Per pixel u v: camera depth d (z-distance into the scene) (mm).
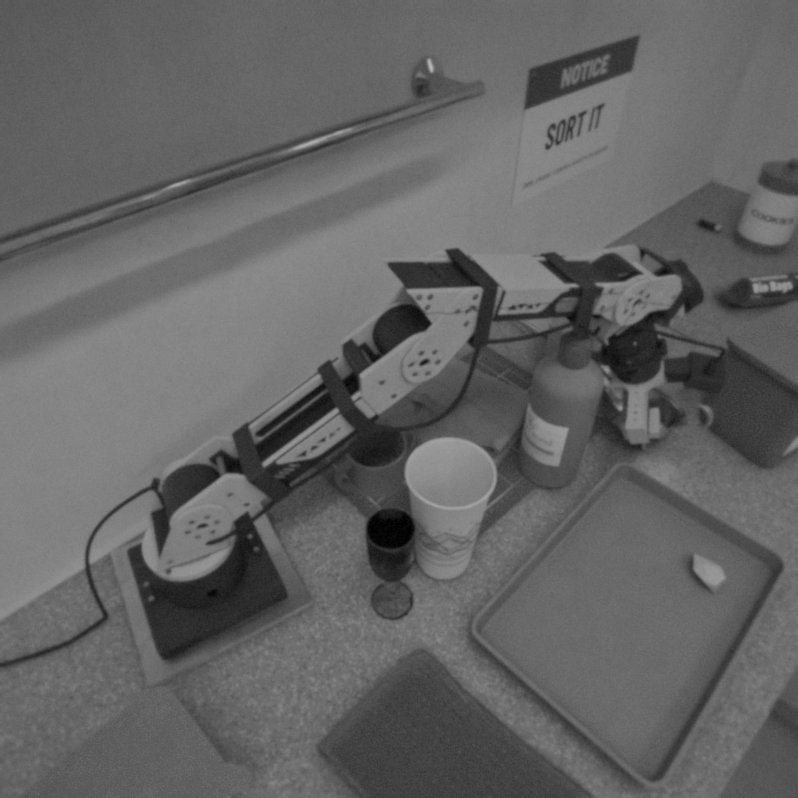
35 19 408
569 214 1065
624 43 903
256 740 558
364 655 616
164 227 556
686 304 668
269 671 605
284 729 565
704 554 695
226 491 552
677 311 653
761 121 1299
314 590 670
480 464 616
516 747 538
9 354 517
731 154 1379
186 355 650
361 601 660
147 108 490
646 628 632
